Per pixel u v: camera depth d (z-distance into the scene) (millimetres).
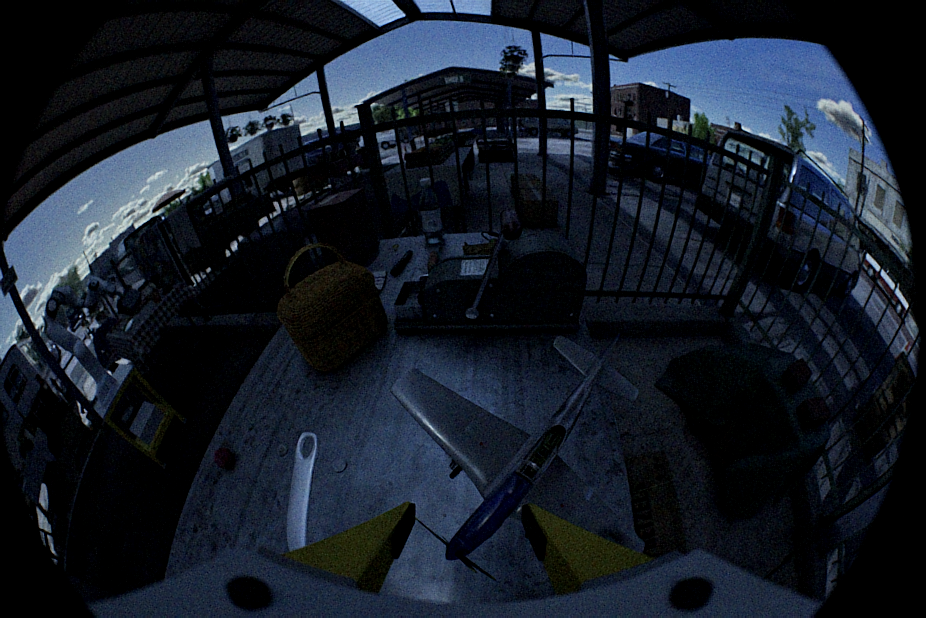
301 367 512
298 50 4248
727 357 763
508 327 516
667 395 1129
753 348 774
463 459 113
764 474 389
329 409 430
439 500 307
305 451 368
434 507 300
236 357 1721
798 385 389
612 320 1429
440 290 486
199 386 1504
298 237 1626
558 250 413
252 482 318
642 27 2542
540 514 81
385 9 3839
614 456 314
